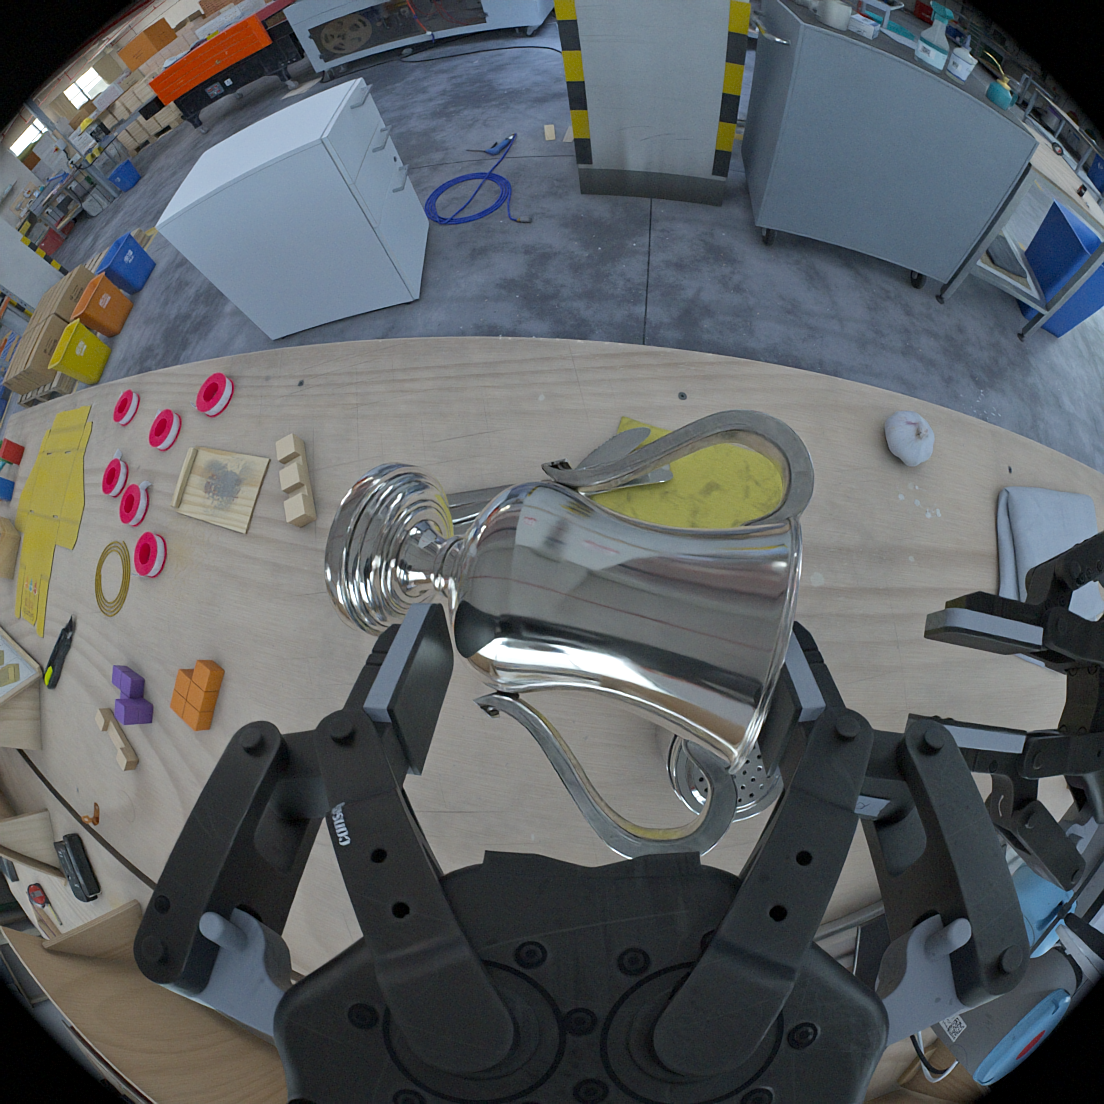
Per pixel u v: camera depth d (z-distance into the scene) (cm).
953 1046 9.9
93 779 41.2
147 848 38.6
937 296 120.0
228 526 43.3
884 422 37.6
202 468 45.2
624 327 130.1
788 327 124.6
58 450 53.1
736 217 134.4
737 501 38.0
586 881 5.7
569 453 40.4
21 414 61.0
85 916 37.4
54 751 43.1
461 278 140.6
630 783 35.2
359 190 91.6
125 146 253.3
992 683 31.8
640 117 104.2
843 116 67.3
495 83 169.8
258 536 42.9
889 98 54.2
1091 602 28.8
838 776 6.5
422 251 140.5
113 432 50.3
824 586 36.0
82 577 46.7
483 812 36.0
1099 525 31.3
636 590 11.1
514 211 144.4
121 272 155.5
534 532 11.8
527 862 6.1
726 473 38.4
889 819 7.0
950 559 34.6
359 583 13.9
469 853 35.5
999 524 33.6
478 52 184.2
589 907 5.3
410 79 183.8
